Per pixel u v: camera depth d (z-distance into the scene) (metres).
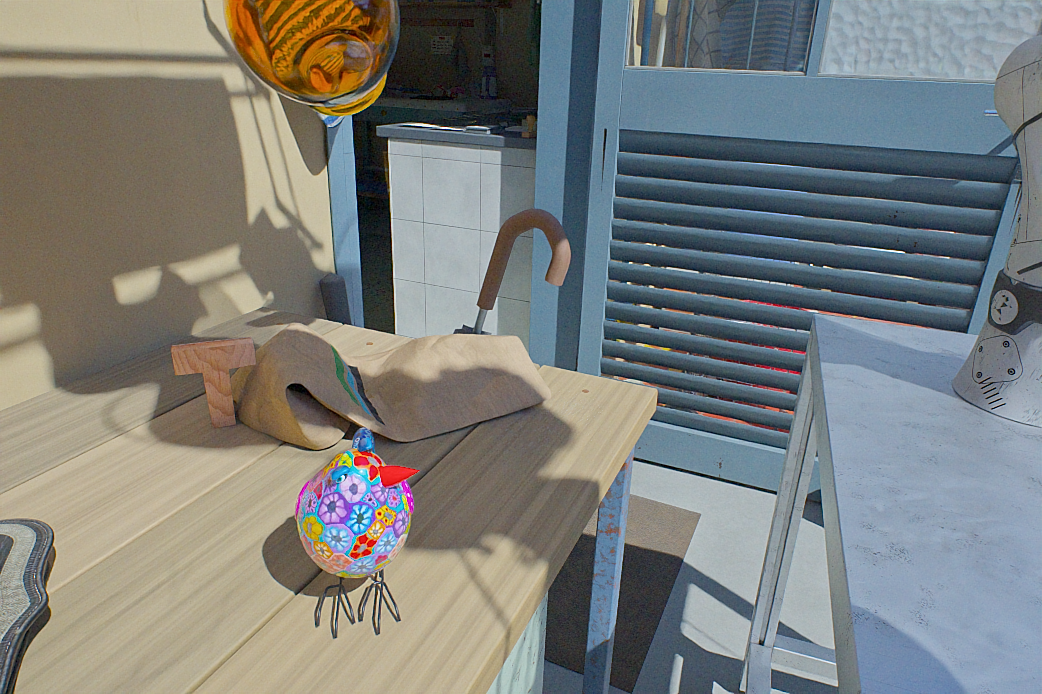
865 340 0.940
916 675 0.419
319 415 0.524
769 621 1.204
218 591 0.391
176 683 0.334
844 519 0.563
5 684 0.297
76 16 0.582
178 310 0.731
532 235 2.035
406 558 0.422
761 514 1.820
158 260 0.698
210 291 0.766
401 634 0.366
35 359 0.604
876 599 0.479
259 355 0.574
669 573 1.588
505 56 4.483
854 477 0.622
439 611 0.382
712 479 1.968
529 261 2.067
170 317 0.724
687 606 1.501
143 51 0.642
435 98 4.202
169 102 0.676
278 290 0.863
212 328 0.758
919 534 0.548
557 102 1.811
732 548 1.687
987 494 0.603
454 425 0.570
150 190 0.675
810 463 1.079
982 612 0.470
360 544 0.337
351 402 0.539
